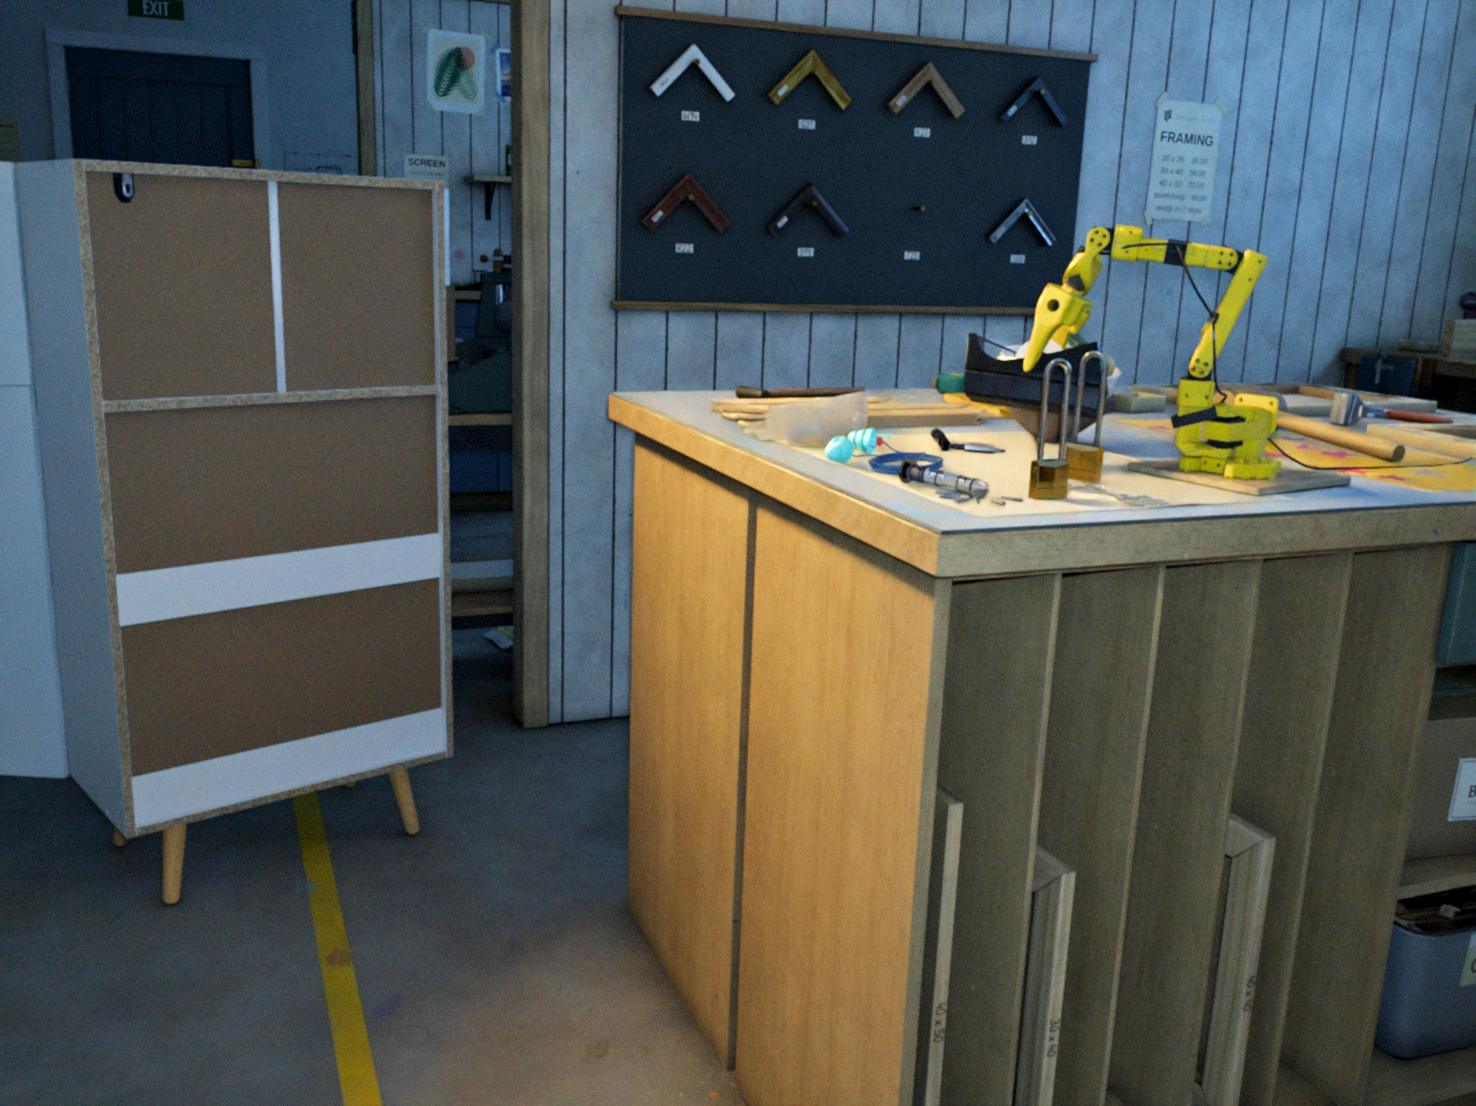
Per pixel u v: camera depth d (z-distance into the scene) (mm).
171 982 2035
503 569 3472
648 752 2131
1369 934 1623
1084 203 3356
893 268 3181
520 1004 2010
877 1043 1419
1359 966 1640
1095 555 1249
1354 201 3677
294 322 2191
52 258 2059
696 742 1911
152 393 2065
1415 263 3812
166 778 2199
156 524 2109
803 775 1562
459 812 2661
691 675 1915
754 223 3025
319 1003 1994
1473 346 3596
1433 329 3896
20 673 2346
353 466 2311
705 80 2907
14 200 2153
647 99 2869
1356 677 1620
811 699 1529
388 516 2374
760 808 1695
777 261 3067
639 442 2085
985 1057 1487
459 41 5527
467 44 5541
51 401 2171
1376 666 1591
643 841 2185
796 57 2971
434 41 5491
